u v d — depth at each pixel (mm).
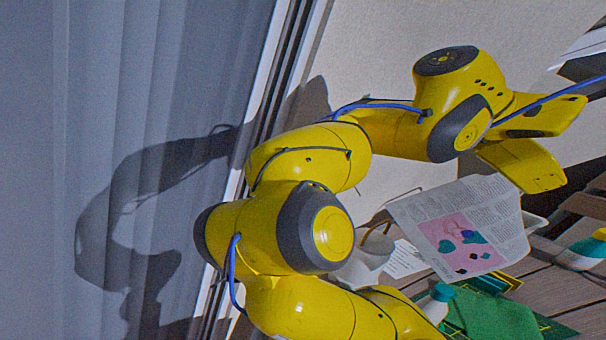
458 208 1069
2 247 1014
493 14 1224
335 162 724
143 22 869
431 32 1159
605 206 1708
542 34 1370
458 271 1131
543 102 849
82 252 1147
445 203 1076
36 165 934
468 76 829
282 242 648
